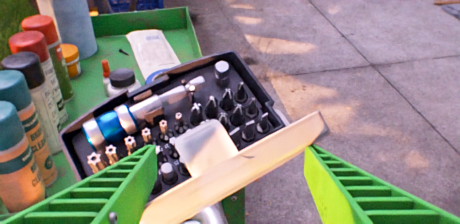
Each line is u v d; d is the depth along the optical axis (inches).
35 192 26.42
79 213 4.36
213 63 9.70
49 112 31.94
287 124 8.83
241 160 6.54
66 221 4.32
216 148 6.56
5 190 25.43
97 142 8.28
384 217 4.30
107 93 39.92
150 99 8.70
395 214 4.29
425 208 4.49
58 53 37.30
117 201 4.77
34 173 26.02
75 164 8.41
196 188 6.33
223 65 9.05
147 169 6.50
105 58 46.57
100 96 40.38
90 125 8.29
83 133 8.90
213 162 6.48
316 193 6.32
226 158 6.52
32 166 25.76
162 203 6.29
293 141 6.87
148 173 6.58
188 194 6.33
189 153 6.49
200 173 6.41
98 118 8.42
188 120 9.08
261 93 9.23
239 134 8.96
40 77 30.37
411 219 4.30
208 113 9.03
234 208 28.30
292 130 6.92
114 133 8.37
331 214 5.39
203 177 6.40
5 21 104.42
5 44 98.24
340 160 6.22
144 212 6.26
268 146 6.72
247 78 9.54
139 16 50.28
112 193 5.05
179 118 8.47
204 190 6.37
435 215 4.29
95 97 40.26
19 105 26.74
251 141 8.99
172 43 49.23
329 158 6.51
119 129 8.39
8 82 26.15
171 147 8.40
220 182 6.43
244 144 8.86
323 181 5.84
